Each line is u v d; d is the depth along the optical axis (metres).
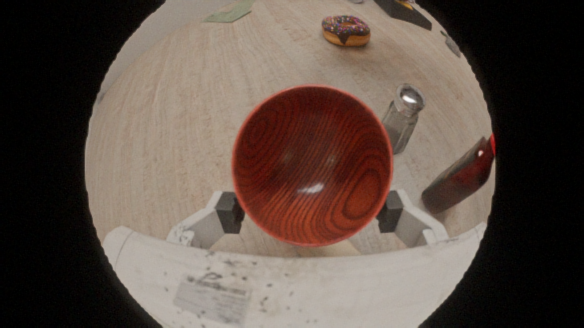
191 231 0.079
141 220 0.250
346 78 0.306
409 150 0.245
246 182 0.111
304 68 0.325
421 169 0.233
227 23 0.454
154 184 0.272
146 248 0.059
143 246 0.059
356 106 0.088
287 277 0.053
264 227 0.083
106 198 0.277
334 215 0.125
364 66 0.316
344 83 0.302
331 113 0.130
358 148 0.132
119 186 0.282
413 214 0.080
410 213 0.081
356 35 0.302
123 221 0.252
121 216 0.256
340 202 0.134
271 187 0.142
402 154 0.245
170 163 0.282
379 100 0.283
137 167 0.291
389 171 0.079
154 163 0.287
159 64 0.427
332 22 0.315
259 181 0.135
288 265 0.057
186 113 0.319
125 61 0.489
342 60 0.326
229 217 0.096
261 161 0.140
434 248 0.053
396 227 0.092
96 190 0.292
